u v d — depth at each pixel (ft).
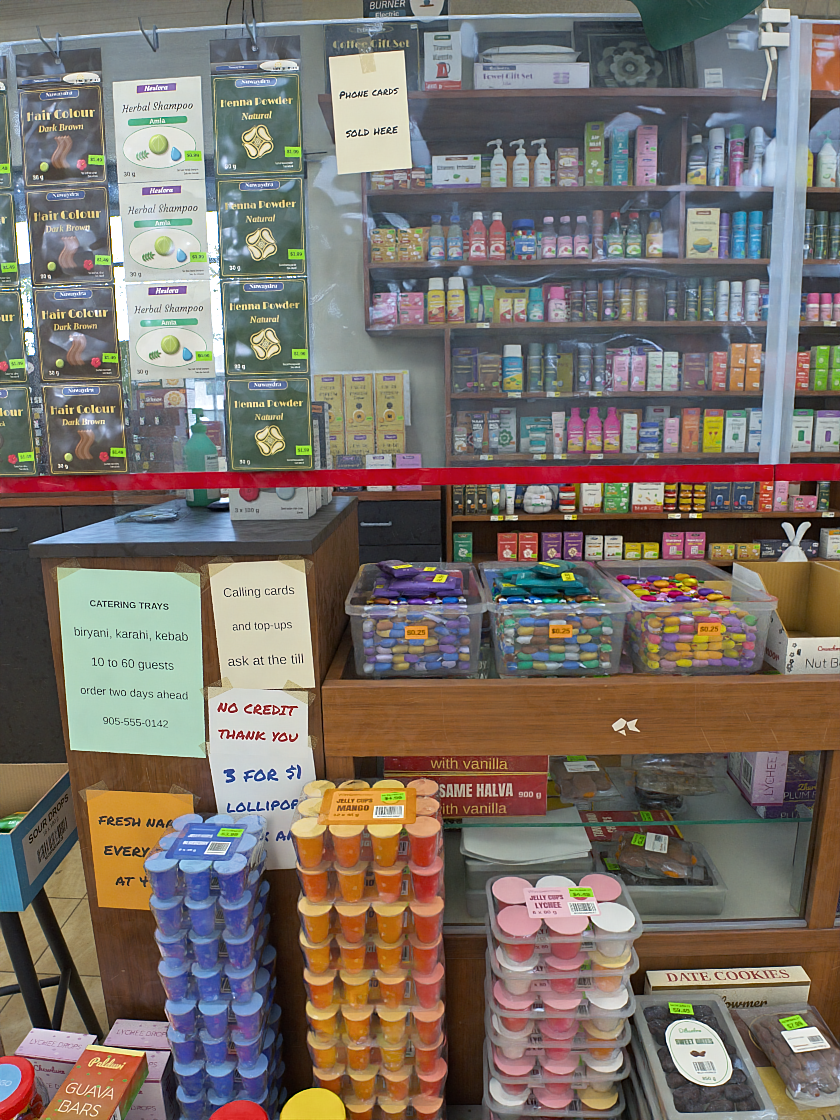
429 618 3.362
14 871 3.698
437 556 7.894
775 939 3.343
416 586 3.704
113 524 3.578
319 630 3.147
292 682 3.141
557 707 3.119
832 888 3.285
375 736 3.167
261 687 3.149
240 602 3.074
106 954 3.464
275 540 2.992
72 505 7.886
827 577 3.603
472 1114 3.511
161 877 2.822
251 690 3.152
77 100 2.958
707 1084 2.746
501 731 3.148
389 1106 3.034
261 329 3.129
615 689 3.096
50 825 4.092
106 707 3.193
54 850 4.126
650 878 3.641
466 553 8.580
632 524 9.028
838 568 3.768
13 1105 2.757
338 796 3.018
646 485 8.341
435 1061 2.994
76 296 3.118
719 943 3.353
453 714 3.137
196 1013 3.130
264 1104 3.099
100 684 3.171
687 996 3.209
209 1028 2.964
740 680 3.097
